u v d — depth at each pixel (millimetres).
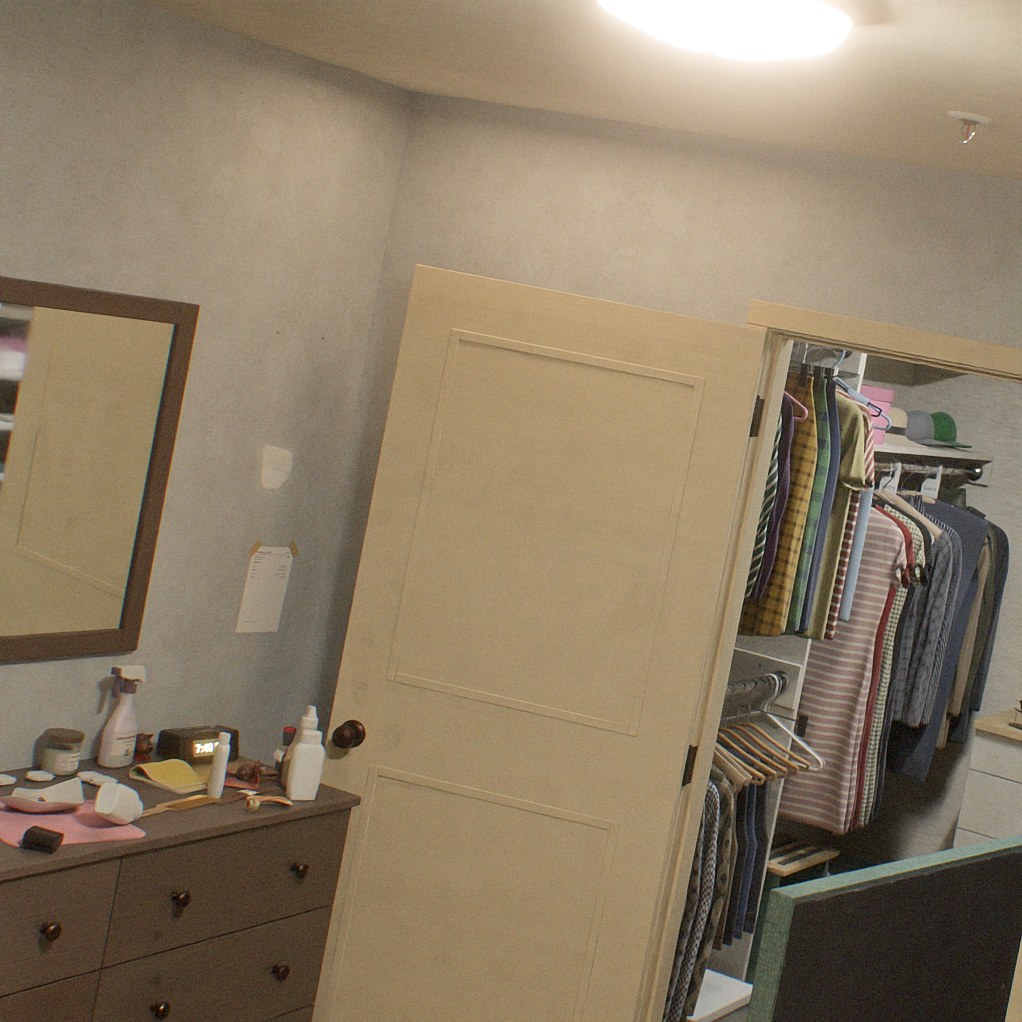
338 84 4549
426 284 4451
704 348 4345
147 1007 3848
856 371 5616
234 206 4318
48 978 3590
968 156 3885
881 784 5960
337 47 4116
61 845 3613
